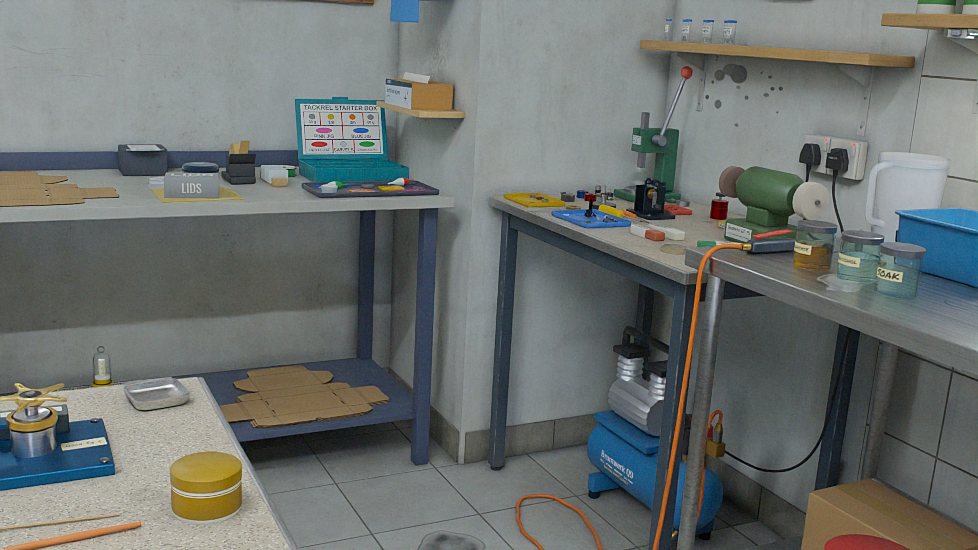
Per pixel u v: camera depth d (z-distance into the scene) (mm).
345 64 3033
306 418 2712
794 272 1708
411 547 2397
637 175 2899
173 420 1089
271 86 2949
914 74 2090
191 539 844
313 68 2992
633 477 2518
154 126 2827
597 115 2786
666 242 2200
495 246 2743
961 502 2052
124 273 2892
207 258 2991
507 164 2696
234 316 3074
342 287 3213
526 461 2916
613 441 2625
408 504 2613
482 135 2640
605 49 2744
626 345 2650
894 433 2200
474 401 2840
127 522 866
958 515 2060
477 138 2636
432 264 2707
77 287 2842
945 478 2084
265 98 2950
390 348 3339
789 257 1827
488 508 2615
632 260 2081
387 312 3309
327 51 2998
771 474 2576
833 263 1797
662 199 2506
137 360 2972
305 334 3196
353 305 3247
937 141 2049
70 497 904
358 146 2955
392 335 3313
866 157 2223
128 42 2740
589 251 2299
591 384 3016
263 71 2927
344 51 3022
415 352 2786
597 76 2755
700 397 1912
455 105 2734
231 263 3028
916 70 2085
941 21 1817
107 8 2695
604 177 2849
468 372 2807
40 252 2773
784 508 2532
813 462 2435
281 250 3090
